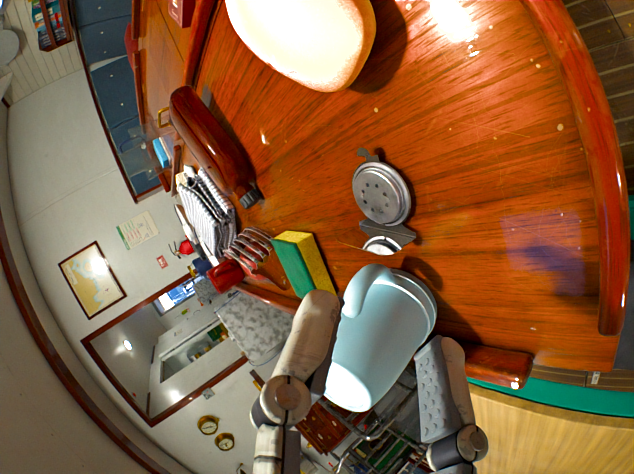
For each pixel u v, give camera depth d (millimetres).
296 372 59
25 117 1335
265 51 150
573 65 57
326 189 265
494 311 173
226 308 1680
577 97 62
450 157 150
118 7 1212
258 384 1947
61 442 702
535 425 194
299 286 366
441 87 131
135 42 1396
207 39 291
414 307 201
